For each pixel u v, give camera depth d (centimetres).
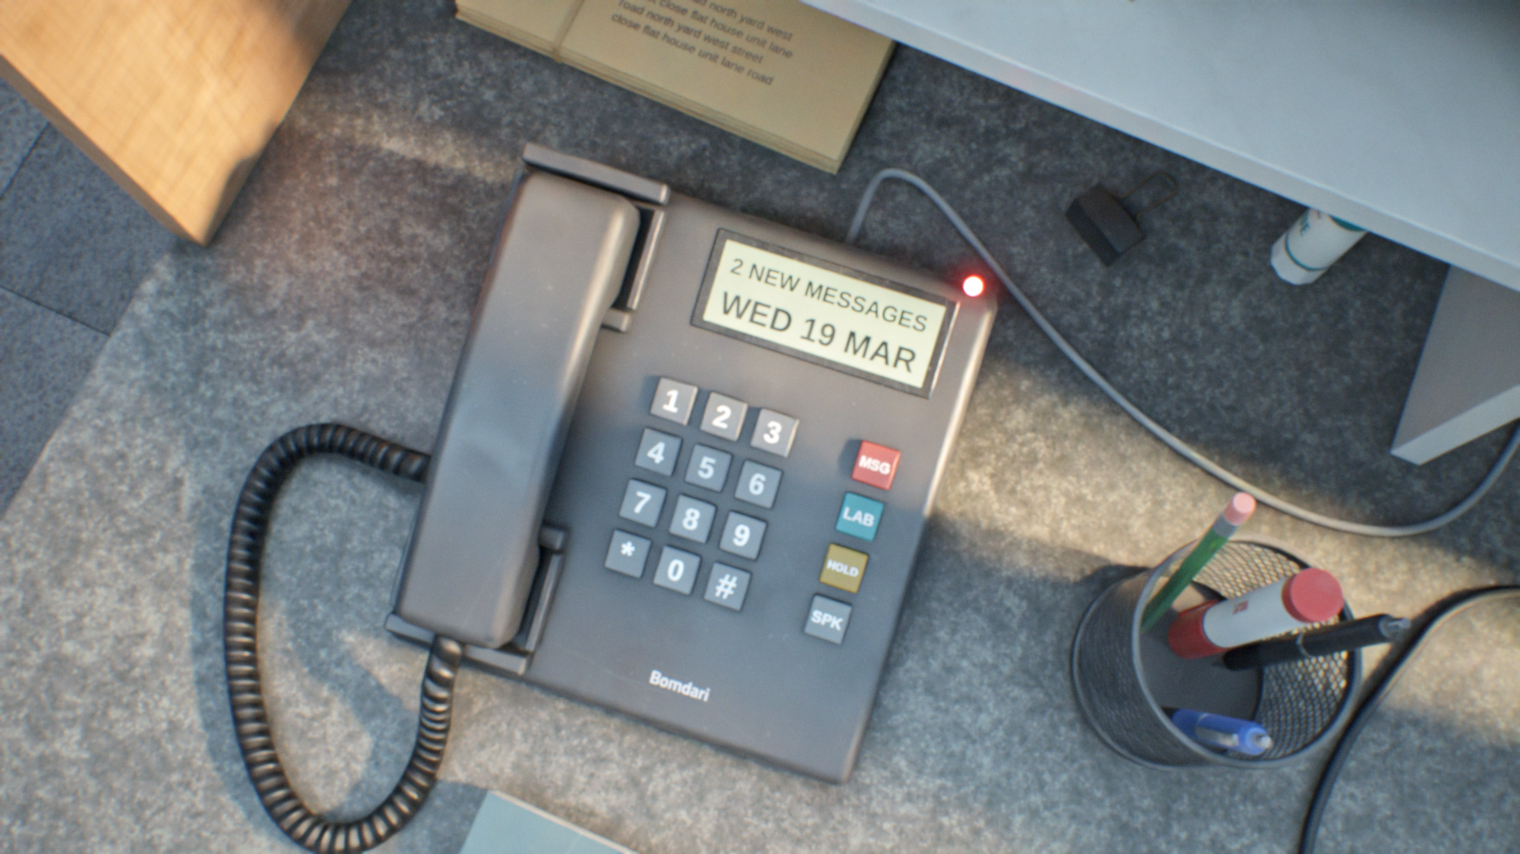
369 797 53.2
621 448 51.7
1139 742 49.9
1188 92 42.3
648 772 53.6
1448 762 54.1
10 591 55.1
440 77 61.3
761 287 51.0
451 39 61.8
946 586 55.7
